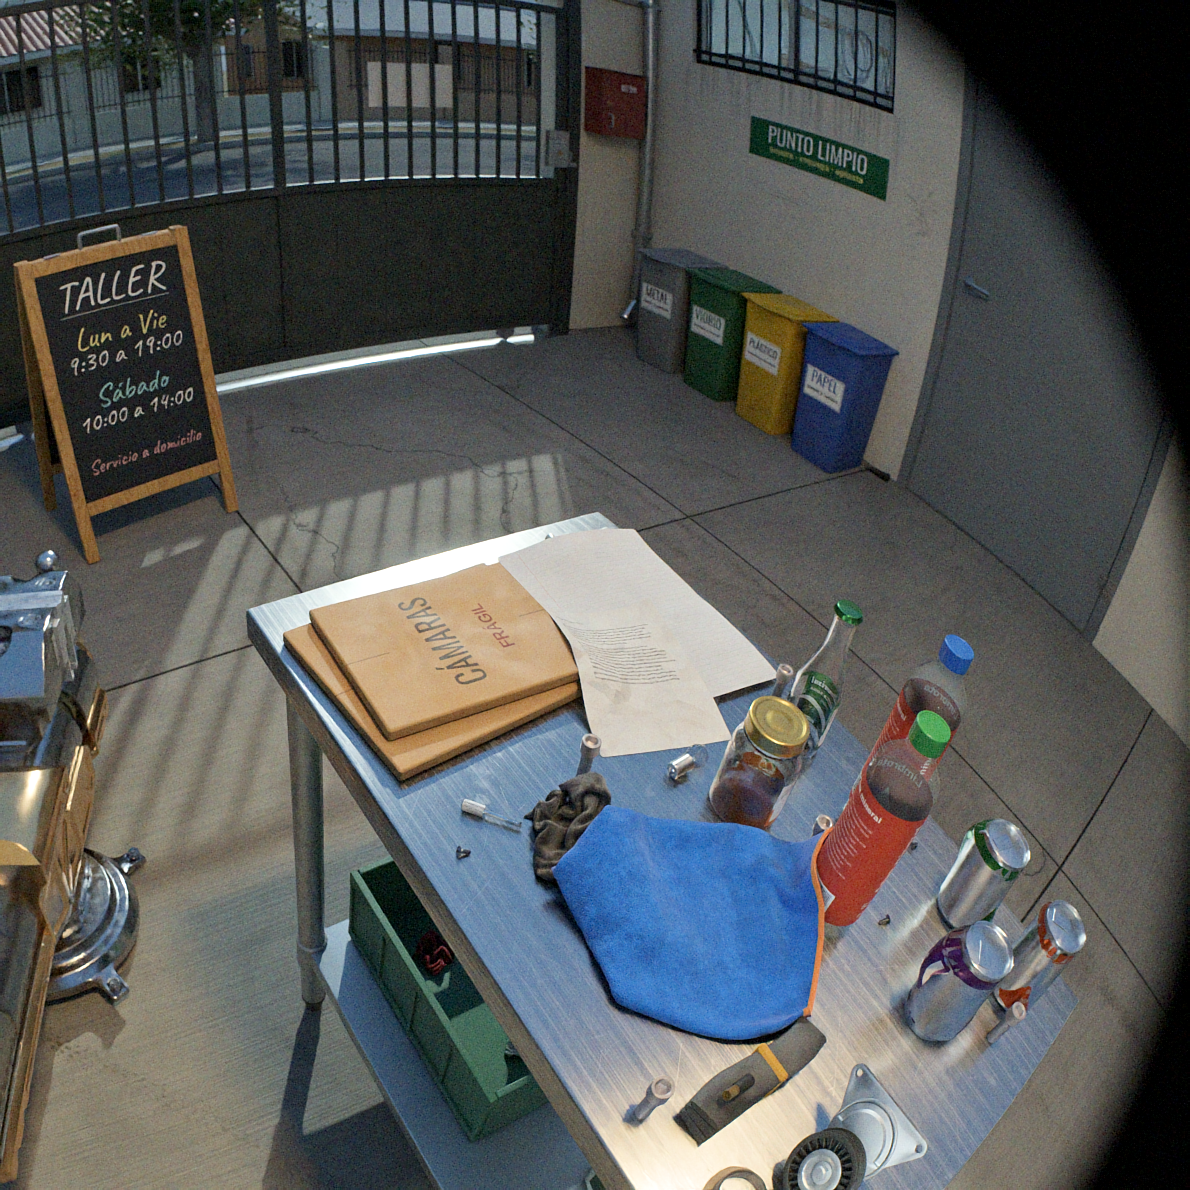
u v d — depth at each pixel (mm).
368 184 3095
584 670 797
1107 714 1817
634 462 2915
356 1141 1292
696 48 2796
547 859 660
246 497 2783
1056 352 1846
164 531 2656
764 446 3061
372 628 855
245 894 1673
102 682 2151
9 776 1319
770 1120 483
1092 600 2035
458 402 3301
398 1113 1117
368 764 762
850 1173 399
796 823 674
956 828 1608
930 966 482
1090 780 1636
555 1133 1067
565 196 3428
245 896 1670
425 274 3492
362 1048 1197
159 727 2024
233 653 2205
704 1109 471
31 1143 1299
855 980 552
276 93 2698
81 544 2634
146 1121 1333
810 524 2611
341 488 2798
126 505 2794
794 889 591
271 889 1679
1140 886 1338
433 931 1292
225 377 3586
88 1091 1375
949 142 1853
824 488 2814
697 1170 468
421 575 966
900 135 2059
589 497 2723
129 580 2471
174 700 2089
